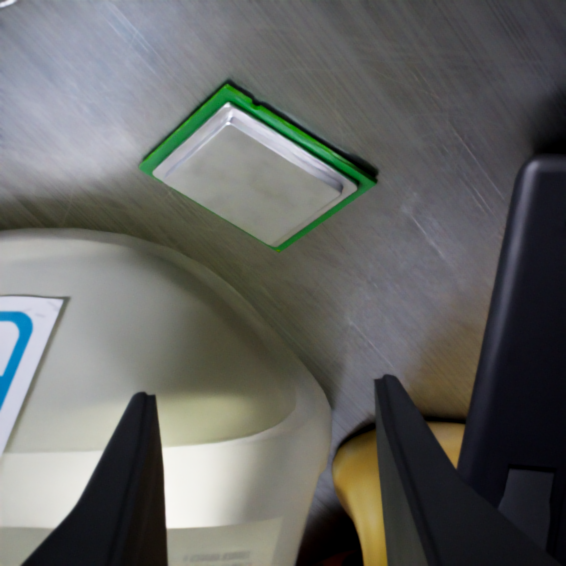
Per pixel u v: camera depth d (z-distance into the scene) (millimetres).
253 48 256
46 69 276
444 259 296
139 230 316
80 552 141
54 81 278
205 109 271
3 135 298
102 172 301
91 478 155
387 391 170
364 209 288
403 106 259
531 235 240
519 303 232
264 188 283
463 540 138
